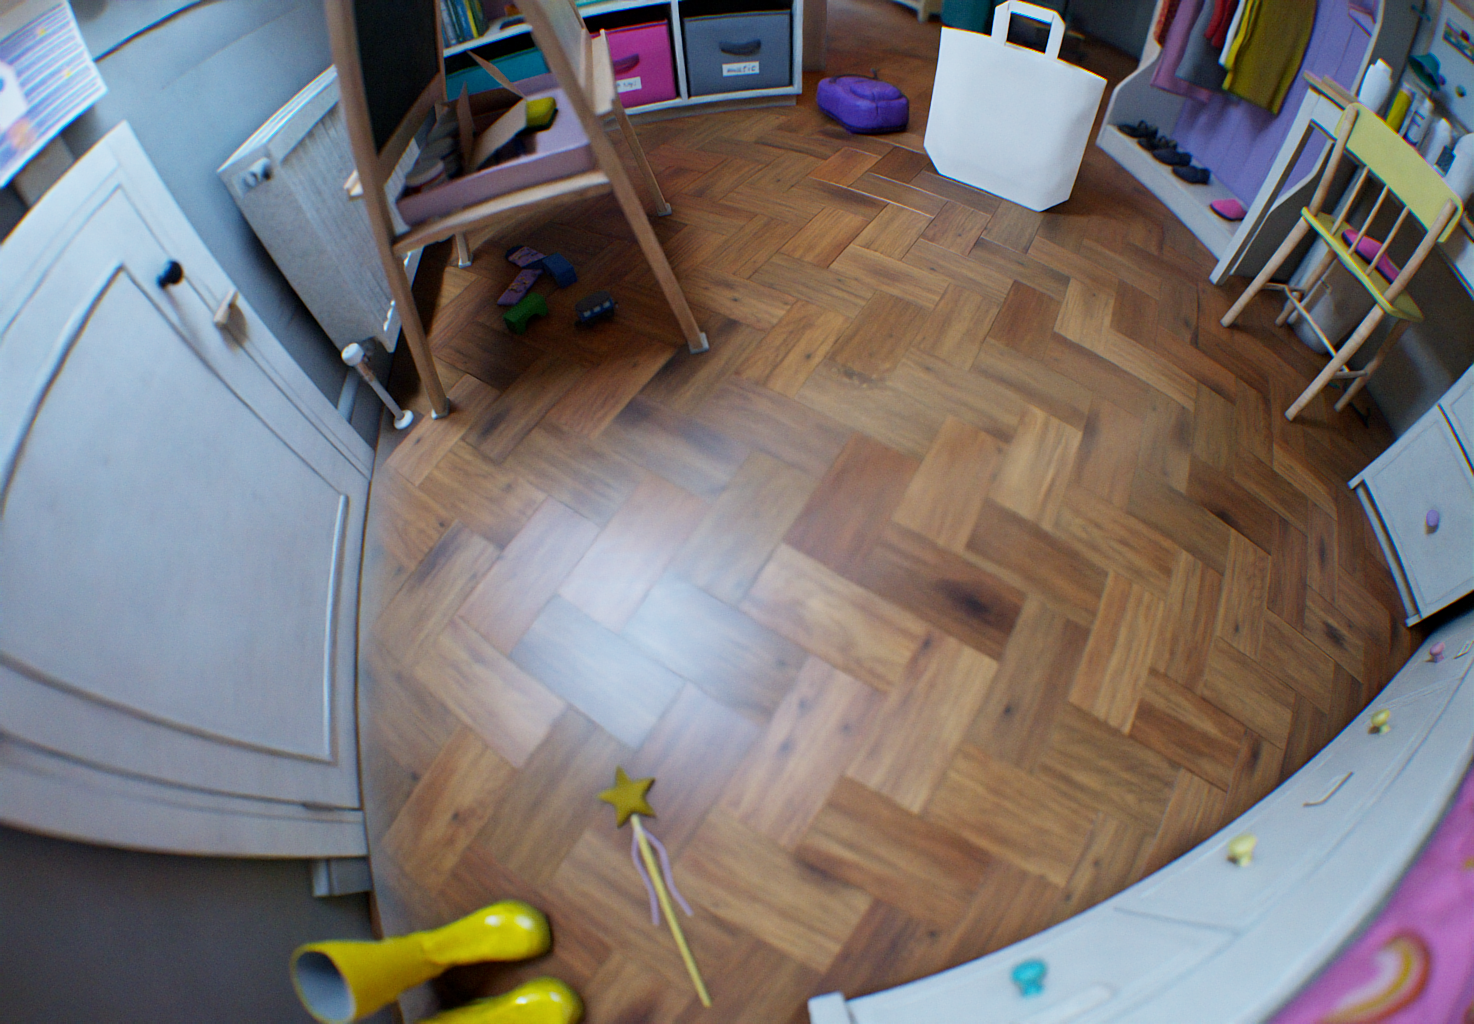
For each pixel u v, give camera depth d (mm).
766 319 975
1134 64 2209
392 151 547
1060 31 724
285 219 531
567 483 840
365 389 882
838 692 691
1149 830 574
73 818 181
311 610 639
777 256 1059
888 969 536
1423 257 373
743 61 1272
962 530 780
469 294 1069
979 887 572
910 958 540
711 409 888
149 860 259
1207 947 287
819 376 911
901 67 1659
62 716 205
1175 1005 238
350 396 828
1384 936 132
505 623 746
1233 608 699
